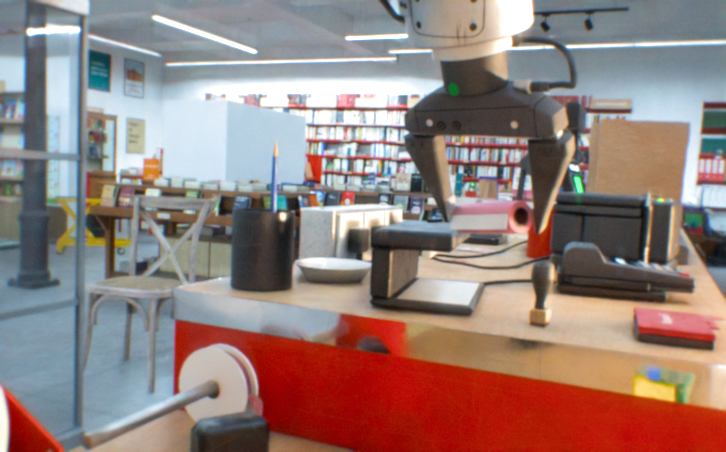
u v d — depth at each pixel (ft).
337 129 40.246
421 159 1.920
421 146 1.893
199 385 2.226
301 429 2.454
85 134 6.291
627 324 2.389
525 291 3.004
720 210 32.946
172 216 16.668
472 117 1.732
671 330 2.092
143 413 1.959
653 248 3.450
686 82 33.276
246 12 33.500
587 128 34.506
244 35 35.821
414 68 38.959
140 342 12.634
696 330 2.098
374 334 2.306
